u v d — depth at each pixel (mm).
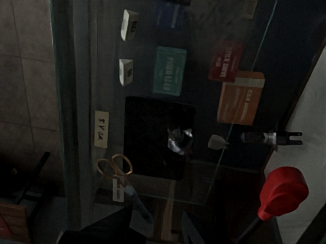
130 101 659
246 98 798
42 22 1381
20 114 1718
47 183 2056
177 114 667
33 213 1824
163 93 832
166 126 690
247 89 782
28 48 1466
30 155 1910
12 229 1623
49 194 2014
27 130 1786
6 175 2050
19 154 1915
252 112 822
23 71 1546
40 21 1379
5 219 1573
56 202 1980
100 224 151
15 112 1713
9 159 1952
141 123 692
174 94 830
